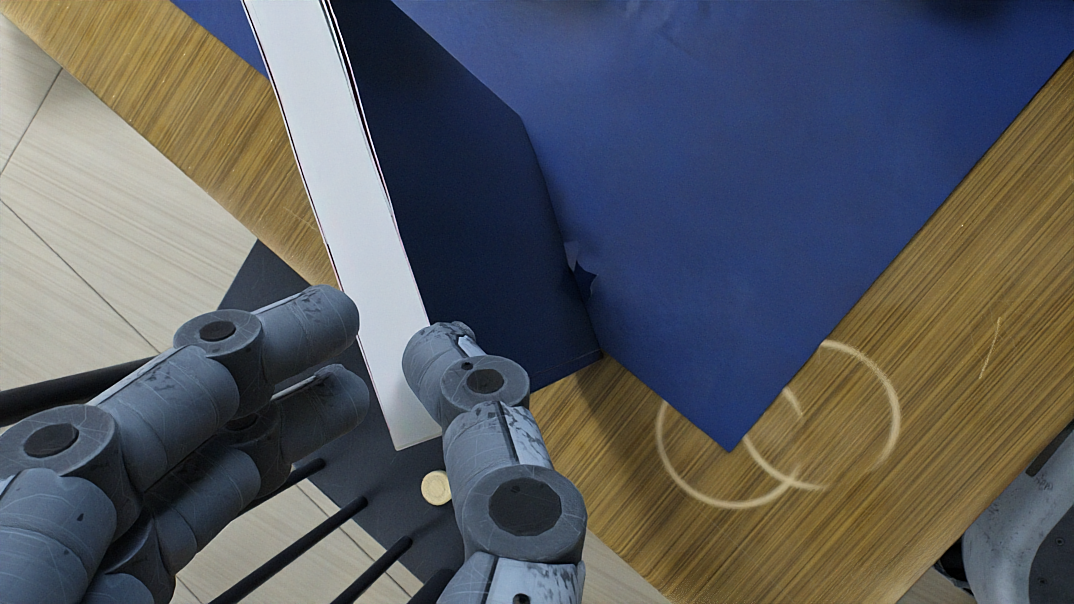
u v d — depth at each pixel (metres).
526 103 0.389
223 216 1.315
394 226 0.180
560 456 0.386
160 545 0.128
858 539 0.346
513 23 0.391
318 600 1.264
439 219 0.210
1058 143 0.324
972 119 0.332
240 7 0.438
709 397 0.364
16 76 1.444
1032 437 0.327
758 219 0.357
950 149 0.334
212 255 1.321
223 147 0.443
